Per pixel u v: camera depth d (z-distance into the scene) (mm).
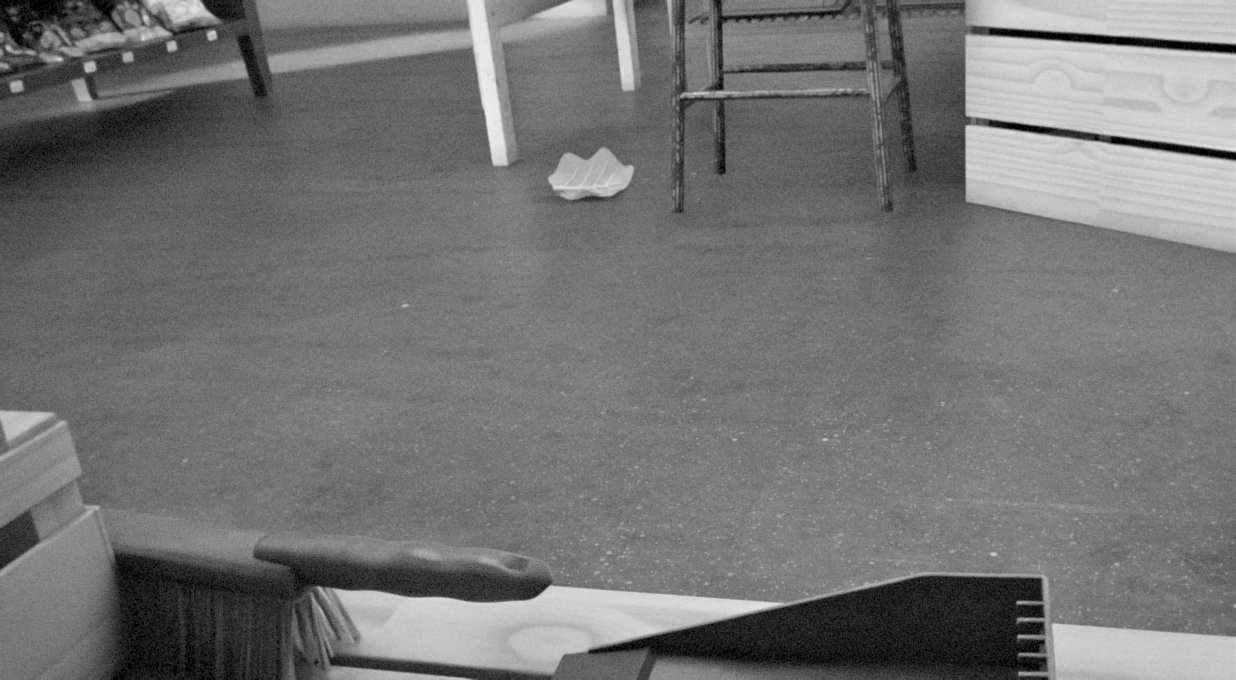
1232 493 1176
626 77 3238
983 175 2070
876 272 1820
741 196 2248
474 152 2729
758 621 592
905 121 2230
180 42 3242
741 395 1459
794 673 586
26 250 2259
